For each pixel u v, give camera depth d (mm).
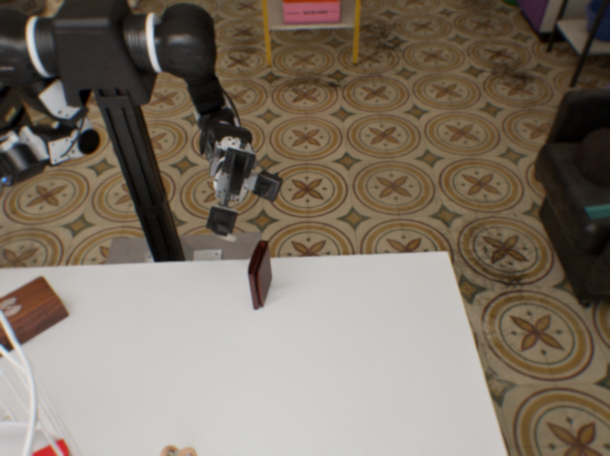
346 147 2644
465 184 2427
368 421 843
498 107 2851
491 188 2404
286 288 1031
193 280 1051
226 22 3644
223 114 1060
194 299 1018
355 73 3136
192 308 1004
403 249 2160
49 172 2561
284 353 931
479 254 2131
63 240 2243
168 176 2520
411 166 2527
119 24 884
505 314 1927
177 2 3890
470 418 842
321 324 971
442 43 3362
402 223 2264
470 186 2417
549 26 3236
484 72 3105
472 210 2308
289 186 2449
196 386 892
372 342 942
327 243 2193
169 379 903
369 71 3148
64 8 883
